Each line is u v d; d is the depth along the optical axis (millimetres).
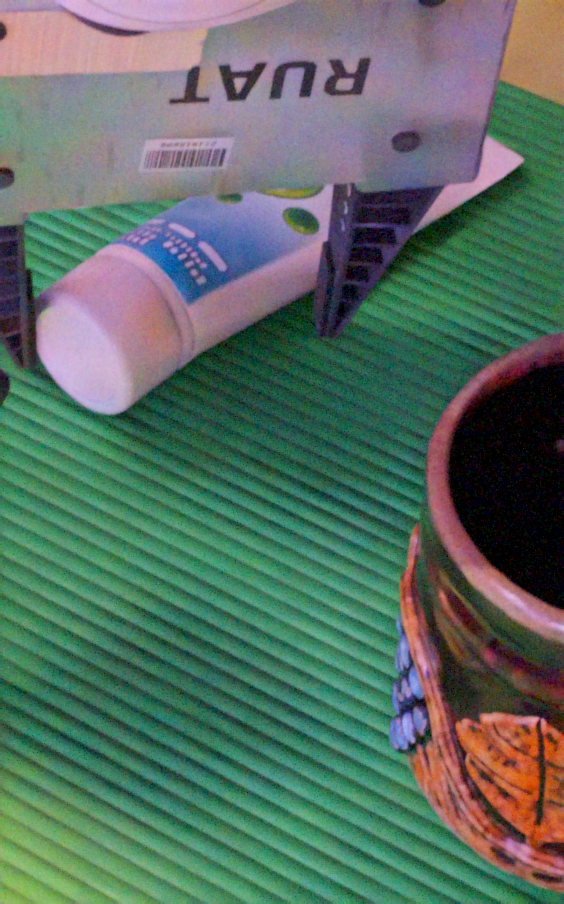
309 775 561
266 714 572
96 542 605
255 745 566
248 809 554
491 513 544
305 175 544
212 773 560
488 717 497
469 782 517
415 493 618
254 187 546
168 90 509
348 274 618
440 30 504
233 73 507
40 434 628
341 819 553
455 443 503
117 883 540
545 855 516
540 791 503
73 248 674
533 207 690
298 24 496
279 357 648
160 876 542
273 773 561
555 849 515
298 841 549
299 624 590
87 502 613
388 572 601
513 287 668
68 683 576
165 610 591
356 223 590
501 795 509
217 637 586
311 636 587
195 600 594
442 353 651
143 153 527
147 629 587
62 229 679
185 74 505
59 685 576
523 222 686
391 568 602
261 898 539
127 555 602
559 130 712
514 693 490
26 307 606
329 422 633
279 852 547
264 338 653
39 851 545
